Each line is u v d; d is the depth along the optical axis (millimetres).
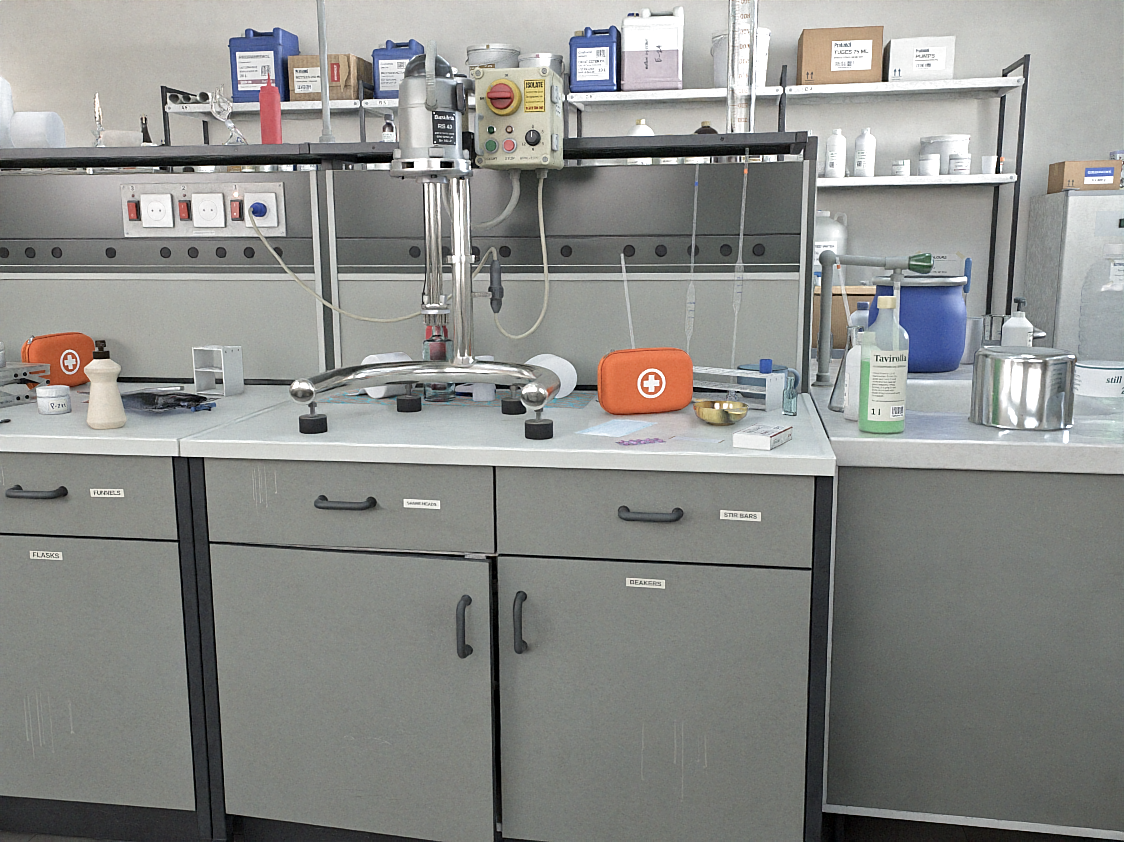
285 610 2025
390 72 5366
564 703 1970
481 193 2559
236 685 2080
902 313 2848
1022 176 5230
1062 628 1981
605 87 5072
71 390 2664
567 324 2581
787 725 1902
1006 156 5227
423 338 2650
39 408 2291
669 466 1827
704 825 1963
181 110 5452
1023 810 2053
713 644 1900
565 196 2525
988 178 4843
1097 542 1943
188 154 2568
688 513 1867
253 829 2215
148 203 2696
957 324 2851
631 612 1917
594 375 2591
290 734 2069
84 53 5959
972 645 2015
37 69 6024
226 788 2127
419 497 1949
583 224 2529
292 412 2298
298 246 2663
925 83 4821
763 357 2513
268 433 2049
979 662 2018
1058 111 5154
